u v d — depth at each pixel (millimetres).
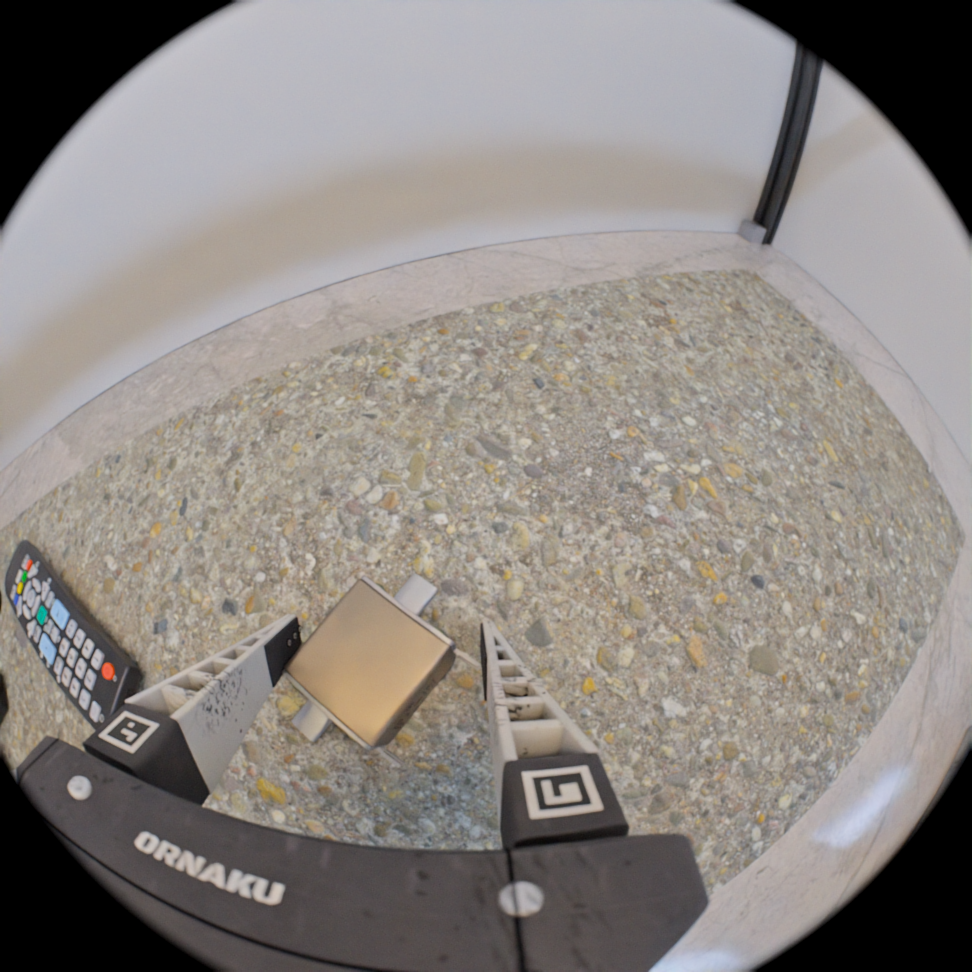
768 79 210
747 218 414
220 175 189
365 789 137
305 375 254
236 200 212
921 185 151
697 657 167
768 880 99
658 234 390
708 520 203
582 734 83
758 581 185
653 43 183
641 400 246
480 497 209
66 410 242
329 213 259
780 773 131
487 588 185
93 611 164
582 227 364
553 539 198
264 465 217
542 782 67
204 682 95
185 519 198
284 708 153
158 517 198
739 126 278
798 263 407
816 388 267
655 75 218
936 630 156
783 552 193
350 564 189
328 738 148
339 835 124
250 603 177
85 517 195
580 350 267
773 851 109
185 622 168
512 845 54
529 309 290
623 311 295
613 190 334
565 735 86
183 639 164
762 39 155
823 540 196
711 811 127
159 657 157
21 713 113
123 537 190
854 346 316
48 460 222
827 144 244
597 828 54
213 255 237
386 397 243
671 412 241
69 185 110
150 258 206
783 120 264
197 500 205
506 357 261
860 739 131
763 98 238
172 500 204
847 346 313
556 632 175
